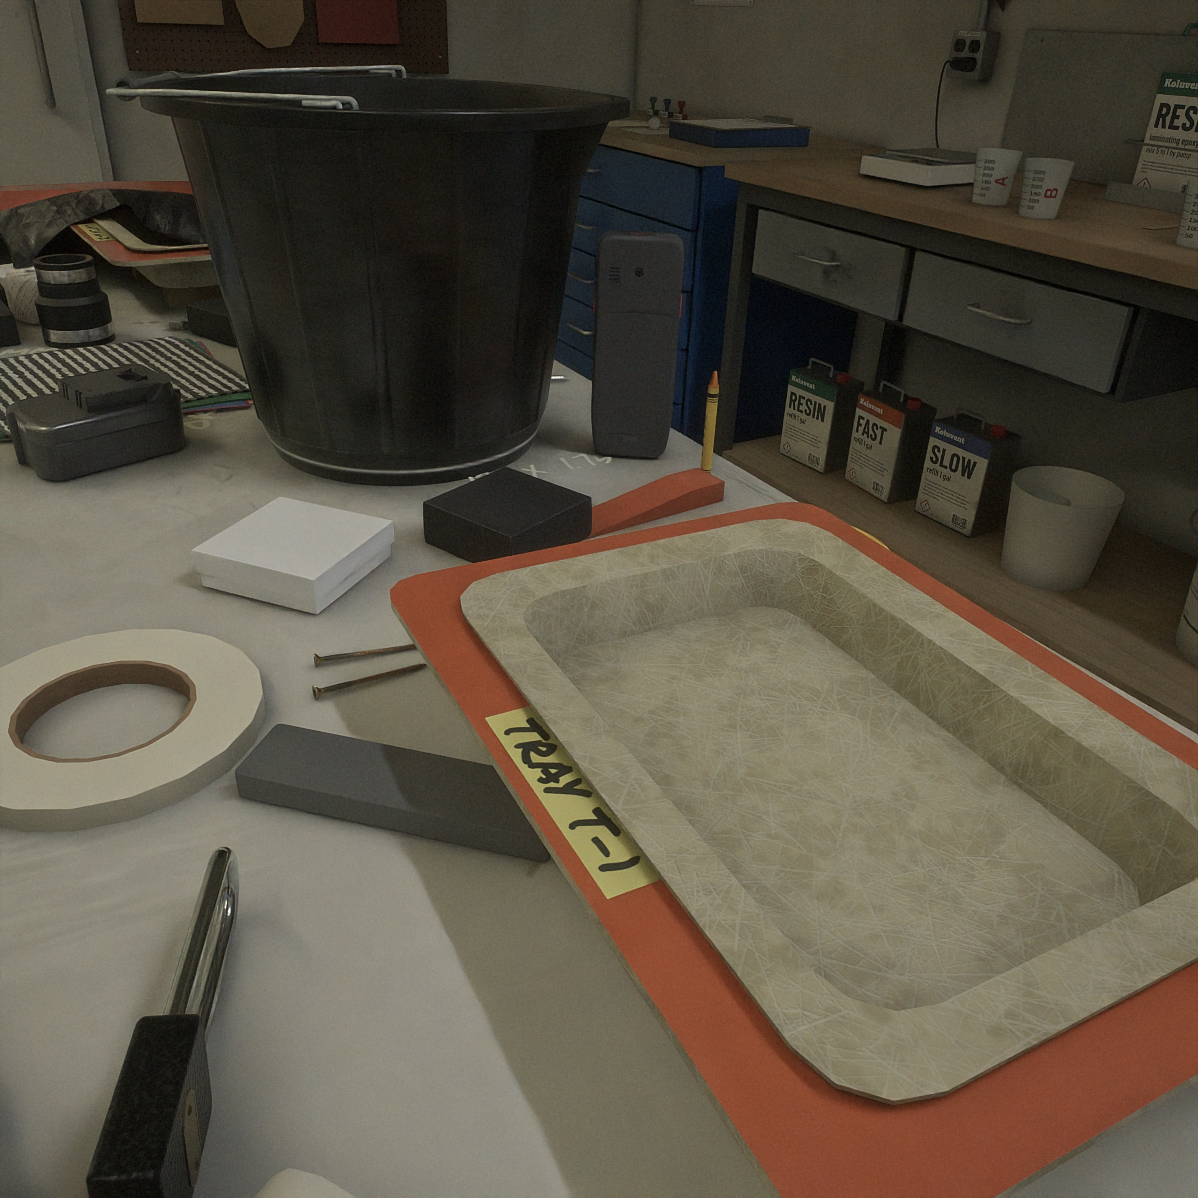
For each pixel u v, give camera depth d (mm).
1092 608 2086
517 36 3508
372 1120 339
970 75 2505
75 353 1016
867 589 527
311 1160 326
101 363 992
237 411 912
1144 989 316
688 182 2640
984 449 2250
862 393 2498
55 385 932
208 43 3044
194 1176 311
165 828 454
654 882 348
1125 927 334
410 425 746
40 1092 343
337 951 398
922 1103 280
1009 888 388
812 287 2324
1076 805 418
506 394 772
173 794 465
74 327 1036
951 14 2572
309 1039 364
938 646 483
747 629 545
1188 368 1826
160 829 453
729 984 312
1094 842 410
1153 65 2167
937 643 484
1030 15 2391
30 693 515
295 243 669
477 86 869
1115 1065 293
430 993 383
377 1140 333
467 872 437
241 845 446
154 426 799
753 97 3262
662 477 778
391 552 689
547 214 718
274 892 423
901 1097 275
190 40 3018
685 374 2890
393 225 658
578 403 963
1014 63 2453
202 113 622
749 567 563
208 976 374
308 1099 344
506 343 746
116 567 657
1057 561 2104
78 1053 356
